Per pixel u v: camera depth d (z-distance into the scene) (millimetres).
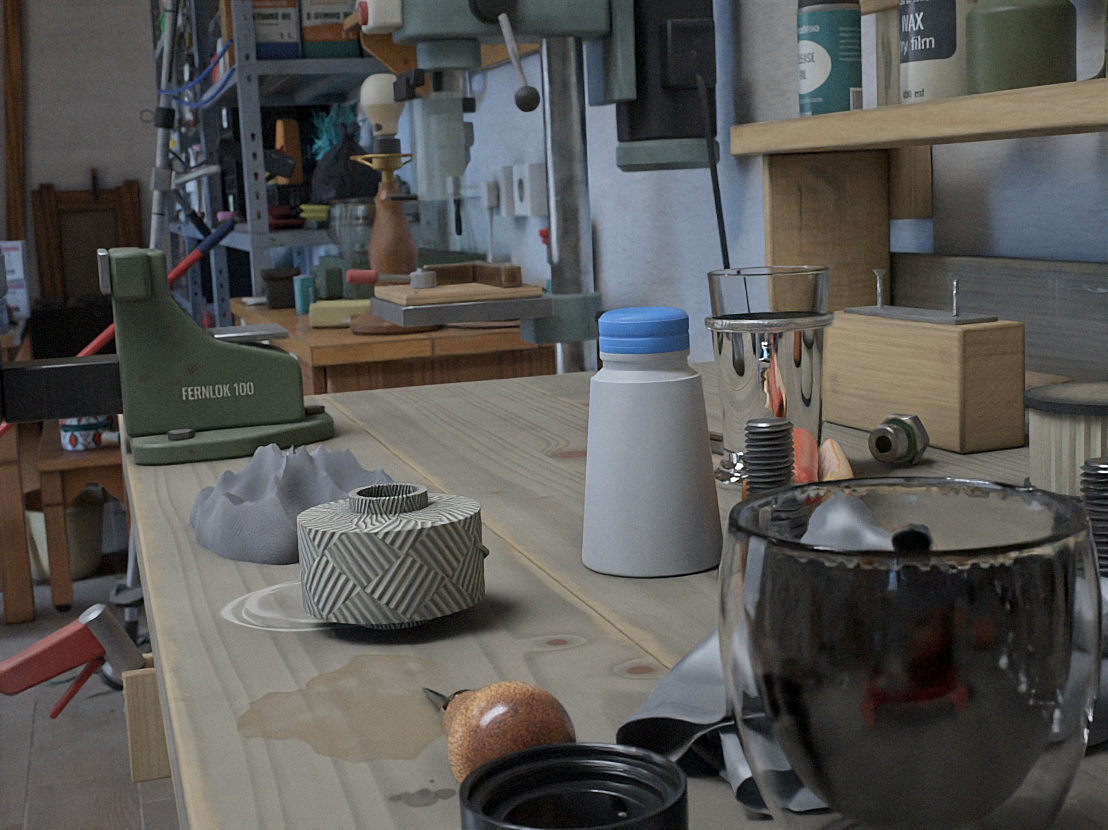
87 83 6878
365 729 465
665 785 341
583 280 1648
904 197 1319
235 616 600
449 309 1539
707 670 448
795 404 784
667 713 412
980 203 1259
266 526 685
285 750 451
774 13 1594
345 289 2664
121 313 973
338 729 466
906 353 905
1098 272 1073
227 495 708
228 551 696
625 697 484
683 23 1581
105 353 6390
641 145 1635
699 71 1593
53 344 6324
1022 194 1202
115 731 3111
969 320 872
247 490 737
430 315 1534
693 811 394
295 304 2438
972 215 1272
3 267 1007
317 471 731
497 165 2700
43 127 6845
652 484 624
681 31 1582
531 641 548
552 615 580
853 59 1262
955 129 986
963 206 1284
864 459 865
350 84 3697
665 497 625
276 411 1010
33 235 6888
